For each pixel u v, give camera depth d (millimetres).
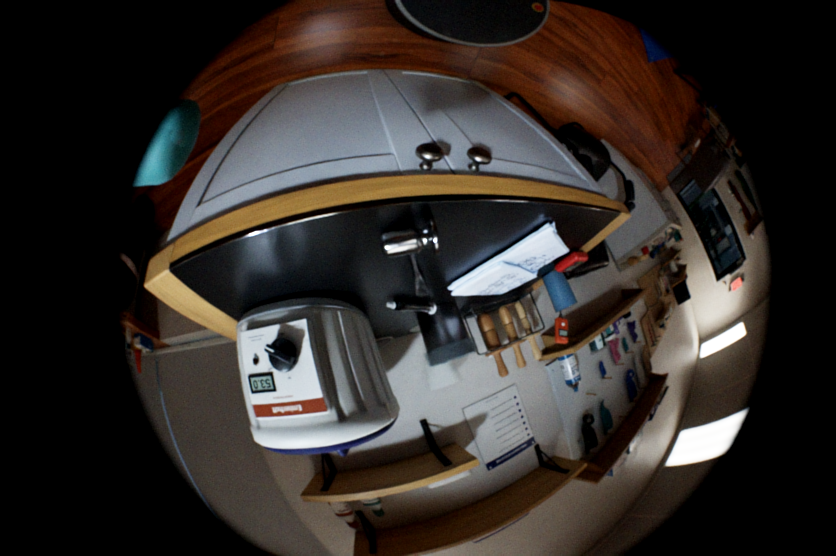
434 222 176
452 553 315
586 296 1015
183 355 378
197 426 268
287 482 338
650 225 921
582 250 466
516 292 621
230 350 526
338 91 303
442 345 437
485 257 317
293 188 160
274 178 159
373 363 265
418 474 393
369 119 254
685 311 1746
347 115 250
